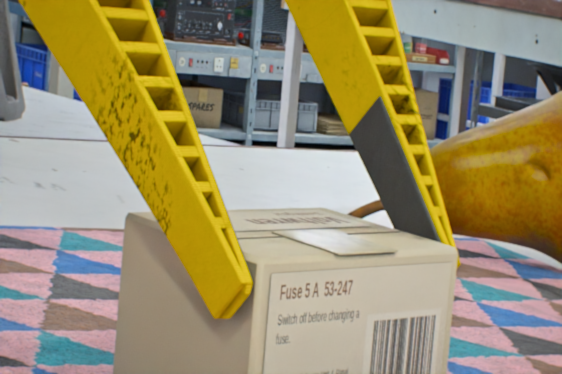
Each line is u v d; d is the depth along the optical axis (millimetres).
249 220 473
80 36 435
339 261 444
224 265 422
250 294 426
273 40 8430
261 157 1029
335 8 511
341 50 510
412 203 491
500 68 8916
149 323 454
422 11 4841
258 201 864
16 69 1306
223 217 426
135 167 433
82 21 434
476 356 575
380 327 459
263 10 8724
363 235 477
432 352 476
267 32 8418
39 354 500
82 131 1279
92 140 995
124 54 430
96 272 621
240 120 8347
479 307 656
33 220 730
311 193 916
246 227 462
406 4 4896
